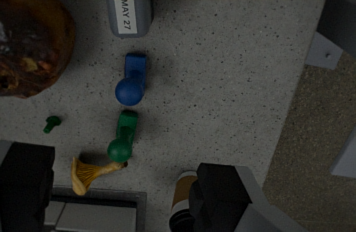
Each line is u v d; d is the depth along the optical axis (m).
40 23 0.292
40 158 0.067
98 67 0.397
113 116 0.438
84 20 0.364
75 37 0.376
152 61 0.391
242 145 0.463
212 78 0.403
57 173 0.501
